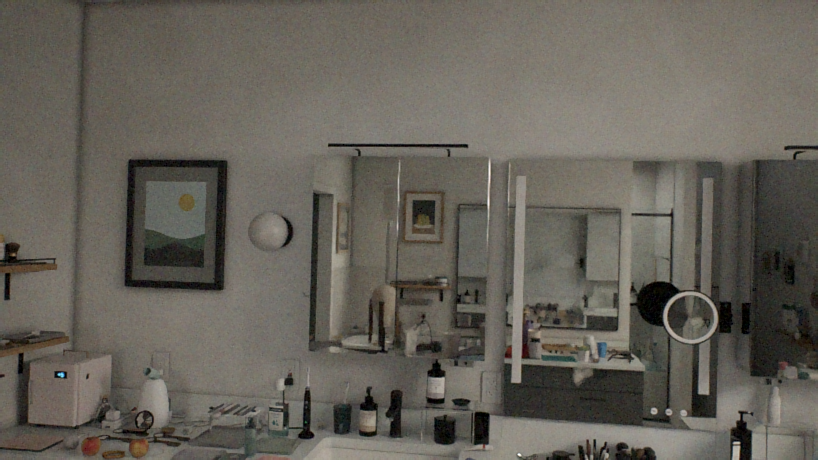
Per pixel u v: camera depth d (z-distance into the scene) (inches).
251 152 104.64
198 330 105.59
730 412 92.52
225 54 105.63
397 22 101.17
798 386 91.15
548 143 97.19
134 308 107.45
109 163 108.61
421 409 93.81
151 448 88.78
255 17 104.91
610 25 96.04
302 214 103.11
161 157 107.13
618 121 95.63
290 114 103.70
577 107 96.60
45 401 95.59
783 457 90.88
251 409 95.83
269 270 103.83
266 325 103.76
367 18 101.94
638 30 95.39
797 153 87.98
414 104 100.53
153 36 107.71
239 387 104.31
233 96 105.29
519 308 96.29
